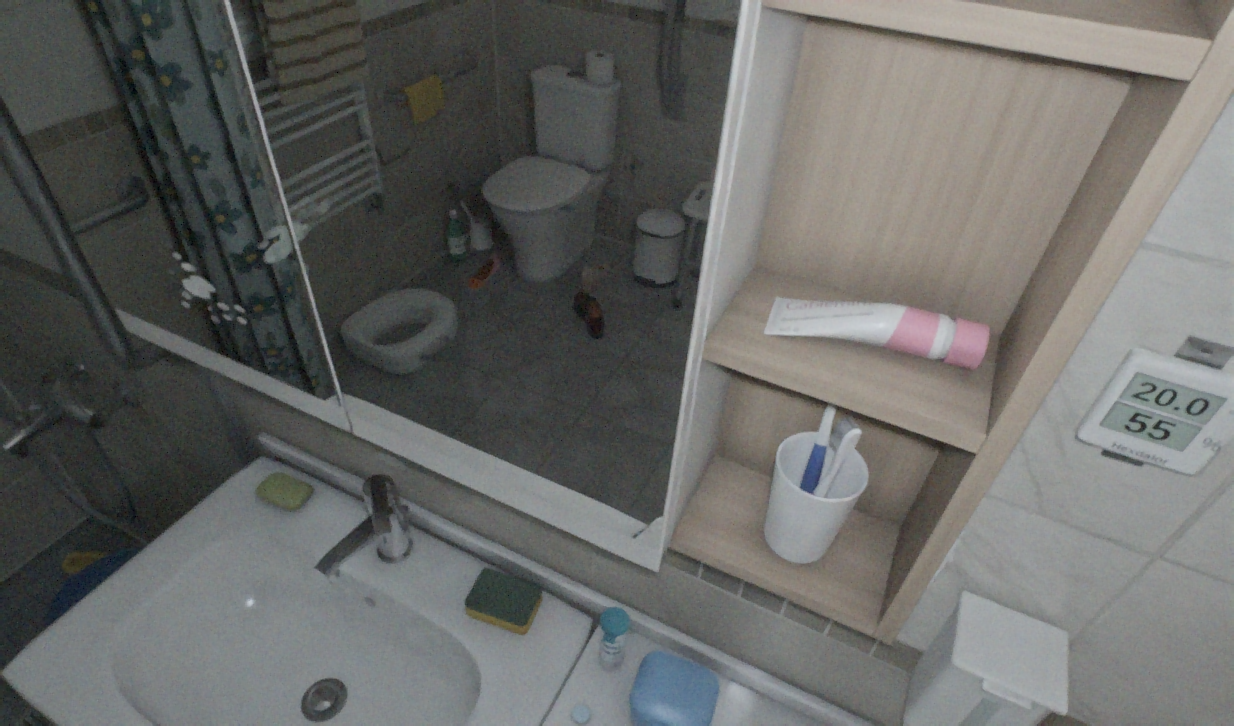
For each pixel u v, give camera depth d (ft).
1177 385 1.514
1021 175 1.437
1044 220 1.466
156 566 3.402
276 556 3.630
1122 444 1.651
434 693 3.431
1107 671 2.167
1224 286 1.428
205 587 3.524
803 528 1.904
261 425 3.945
